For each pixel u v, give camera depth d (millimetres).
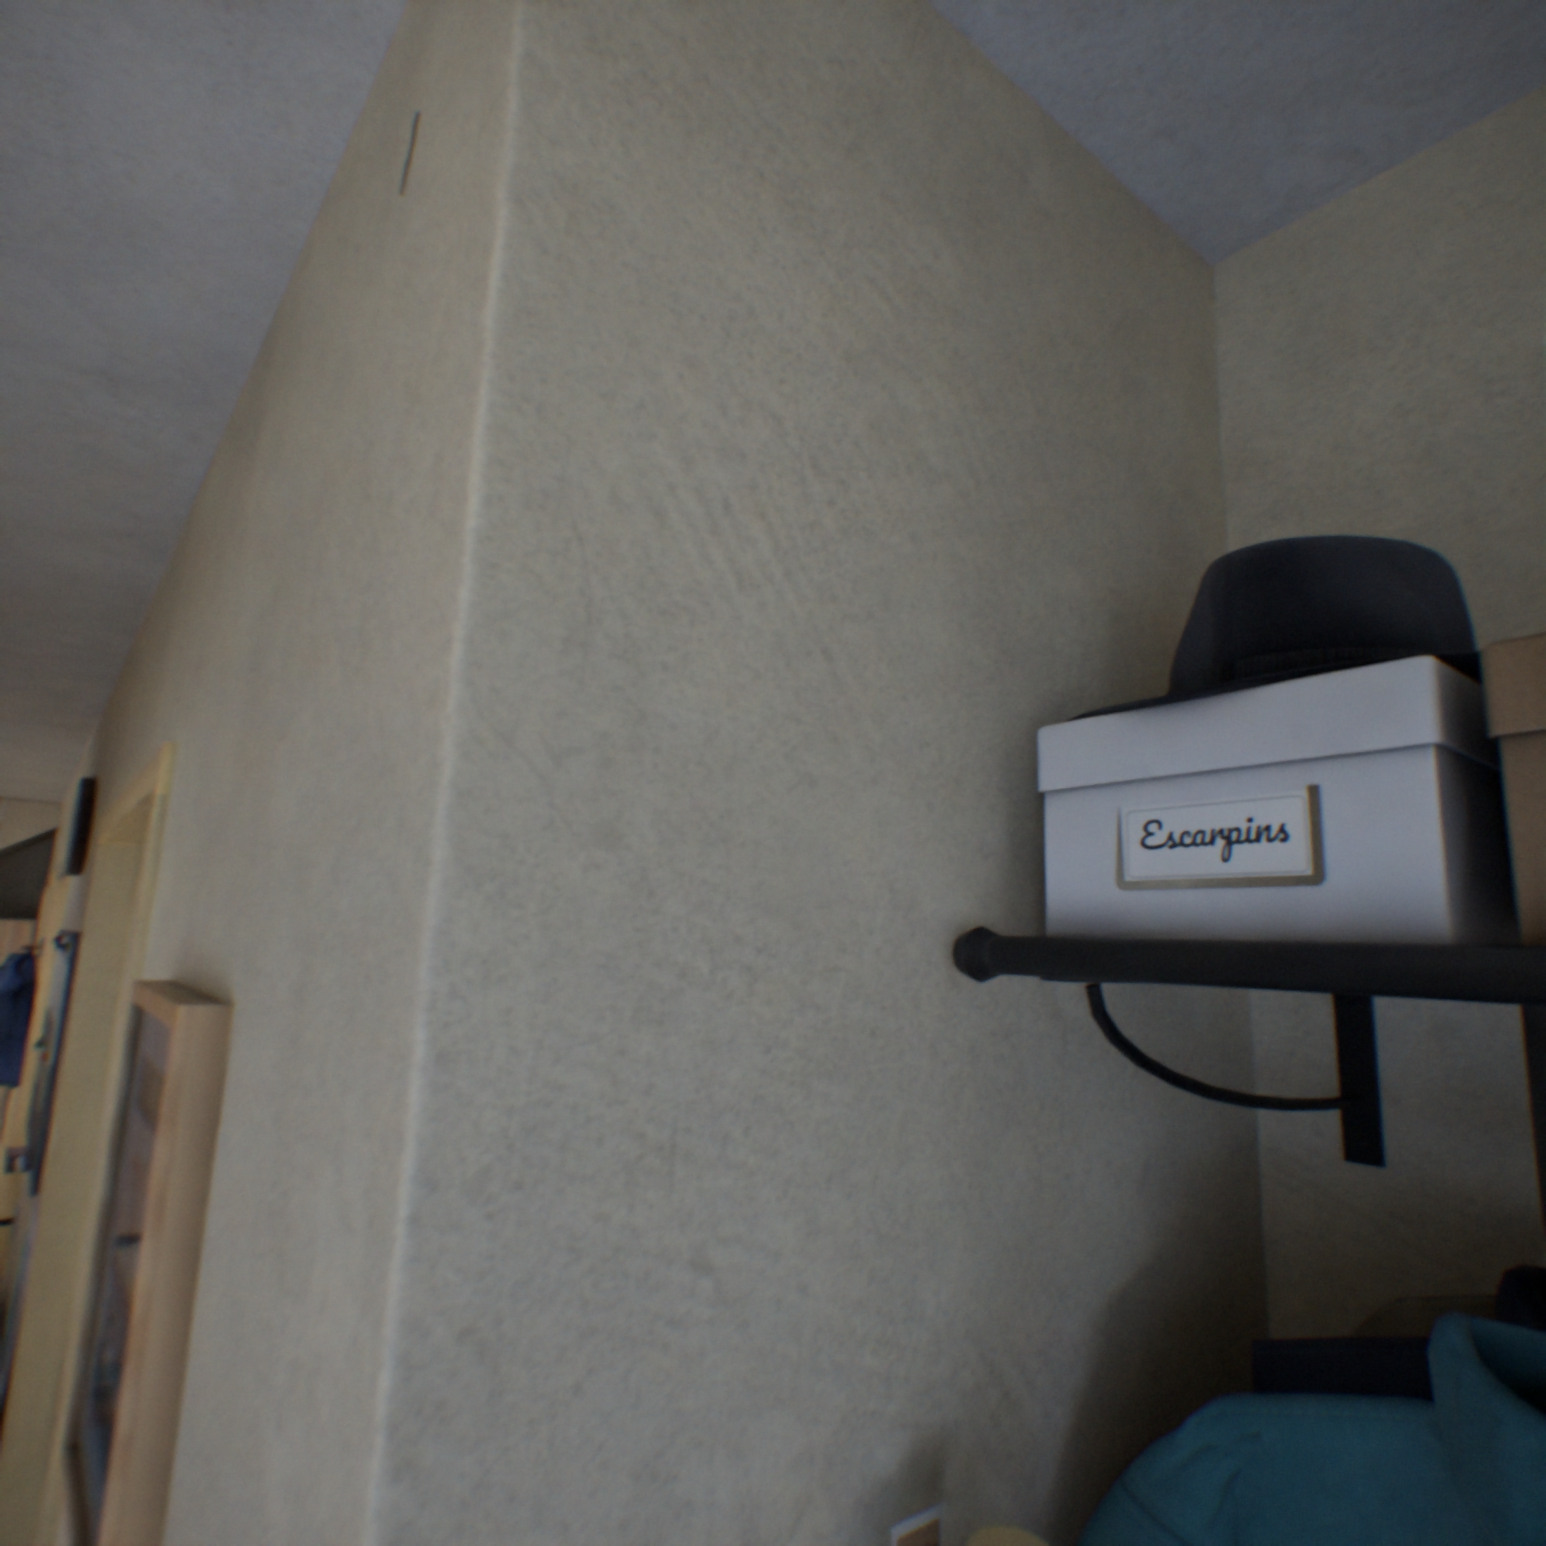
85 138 828
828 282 580
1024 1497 563
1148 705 508
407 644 467
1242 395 887
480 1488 373
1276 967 412
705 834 476
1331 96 744
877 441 591
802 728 525
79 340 1117
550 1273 401
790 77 581
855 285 596
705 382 510
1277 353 865
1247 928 455
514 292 443
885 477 592
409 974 395
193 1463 586
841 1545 477
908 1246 529
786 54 581
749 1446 451
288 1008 556
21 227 938
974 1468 541
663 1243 435
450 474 448
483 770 407
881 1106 529
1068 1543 583
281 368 945
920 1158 543
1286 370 857
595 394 466
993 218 700
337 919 499
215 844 856
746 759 498
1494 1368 414
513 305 442
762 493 527
